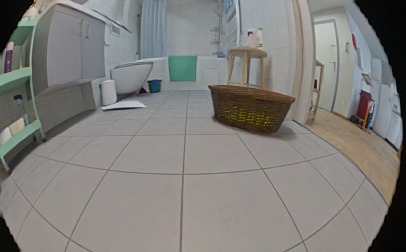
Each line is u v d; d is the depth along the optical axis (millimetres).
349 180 149
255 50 614
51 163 227
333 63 1025
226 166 286
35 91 253
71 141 374
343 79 905
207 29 1974
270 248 104
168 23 1869
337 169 208
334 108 1285
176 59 1644
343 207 98
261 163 289
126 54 1428
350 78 728
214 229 149
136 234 133
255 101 396
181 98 1162
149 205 186
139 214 167
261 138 417
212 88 540
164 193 213
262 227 140
